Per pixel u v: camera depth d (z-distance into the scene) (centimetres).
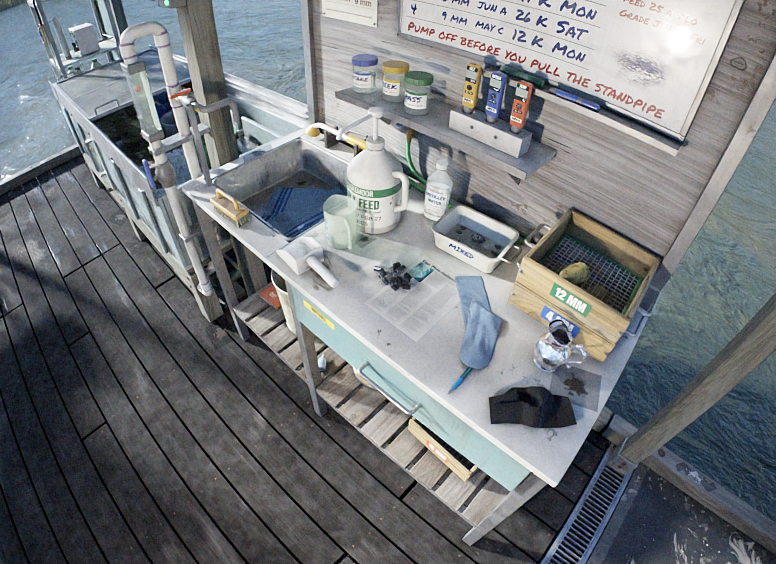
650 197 91.0
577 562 135.3
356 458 164.8
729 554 131.1
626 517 146.0
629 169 91.3
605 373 91.7
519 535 143.4
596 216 104.7
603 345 89.1
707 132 73.7
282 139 160.2
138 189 159.0
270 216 146.1
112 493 144.6
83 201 279.8
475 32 98.1
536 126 103.0
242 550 136.1
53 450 153.5
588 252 108.4
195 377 186.1
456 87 113.0
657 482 155.4
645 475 158.0
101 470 150.6
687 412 120.7
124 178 179.8
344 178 155.0
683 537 138.1
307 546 139.2
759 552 130.0
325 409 175.6
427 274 111.7
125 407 172.0
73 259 236.5
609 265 103.4
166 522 139.9
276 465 160.6
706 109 71.5
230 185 147.4
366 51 127.3
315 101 157.7
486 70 95.6
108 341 196.1
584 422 83.2
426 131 106.4
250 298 185.8
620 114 85.7
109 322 204.5
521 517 148.3
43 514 134.0
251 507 153.0
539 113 100.3
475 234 120.8
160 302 216.0
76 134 240.6
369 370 107.1
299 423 174.2
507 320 102.0
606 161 94.5
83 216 267.1
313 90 153.8
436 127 106.7
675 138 78.5
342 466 162.0
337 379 159.9
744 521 133.0
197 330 204.7
